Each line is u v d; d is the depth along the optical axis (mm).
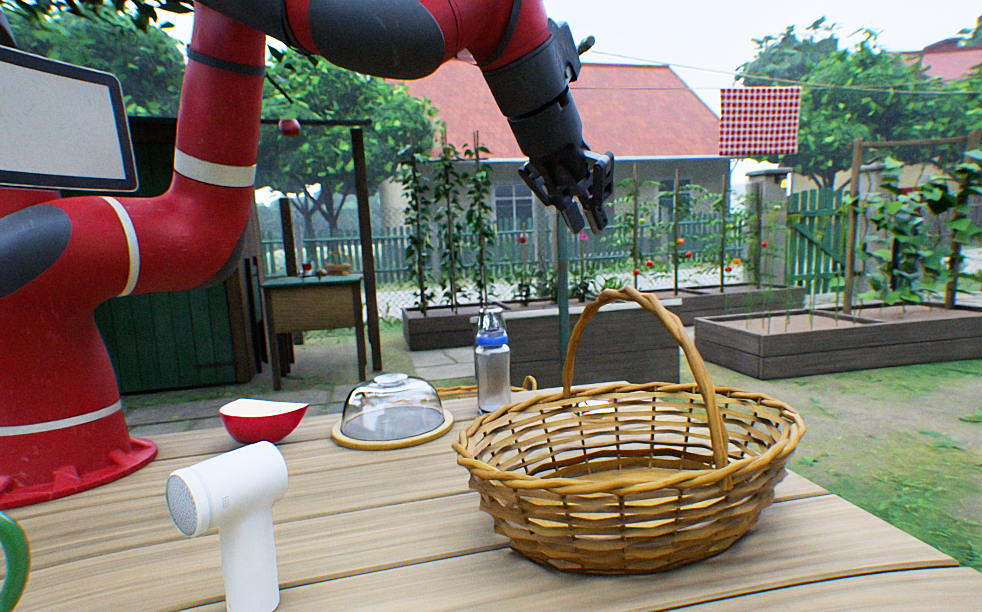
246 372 4310
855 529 618
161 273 824
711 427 516
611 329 3584
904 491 2292
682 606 511
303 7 503
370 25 486
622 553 530
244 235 919
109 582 588
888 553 578
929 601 516
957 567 563
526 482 502
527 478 509
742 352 3998
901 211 4440
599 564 533
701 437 745
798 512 654
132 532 679
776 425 674
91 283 767
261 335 4949
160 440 979
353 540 632
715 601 509
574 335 713
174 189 857
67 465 812
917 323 4048
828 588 525
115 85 869
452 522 659
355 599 532
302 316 4067
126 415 3687
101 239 758
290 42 542
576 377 3573
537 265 6277
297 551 617
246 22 557
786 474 615
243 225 907
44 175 810
